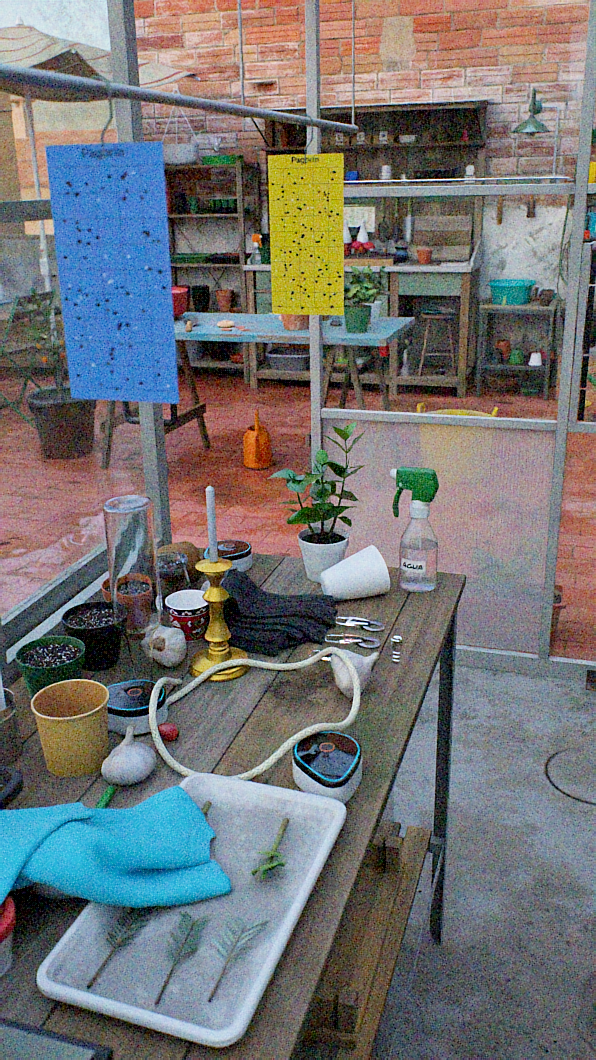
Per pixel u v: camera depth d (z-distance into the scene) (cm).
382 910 160.1
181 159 676.6
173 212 725.3
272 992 80.3
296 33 655.2
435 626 144.8
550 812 227.2
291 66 663.6
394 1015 173.2
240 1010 76.1
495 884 204.6
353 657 124.5
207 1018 77.7
